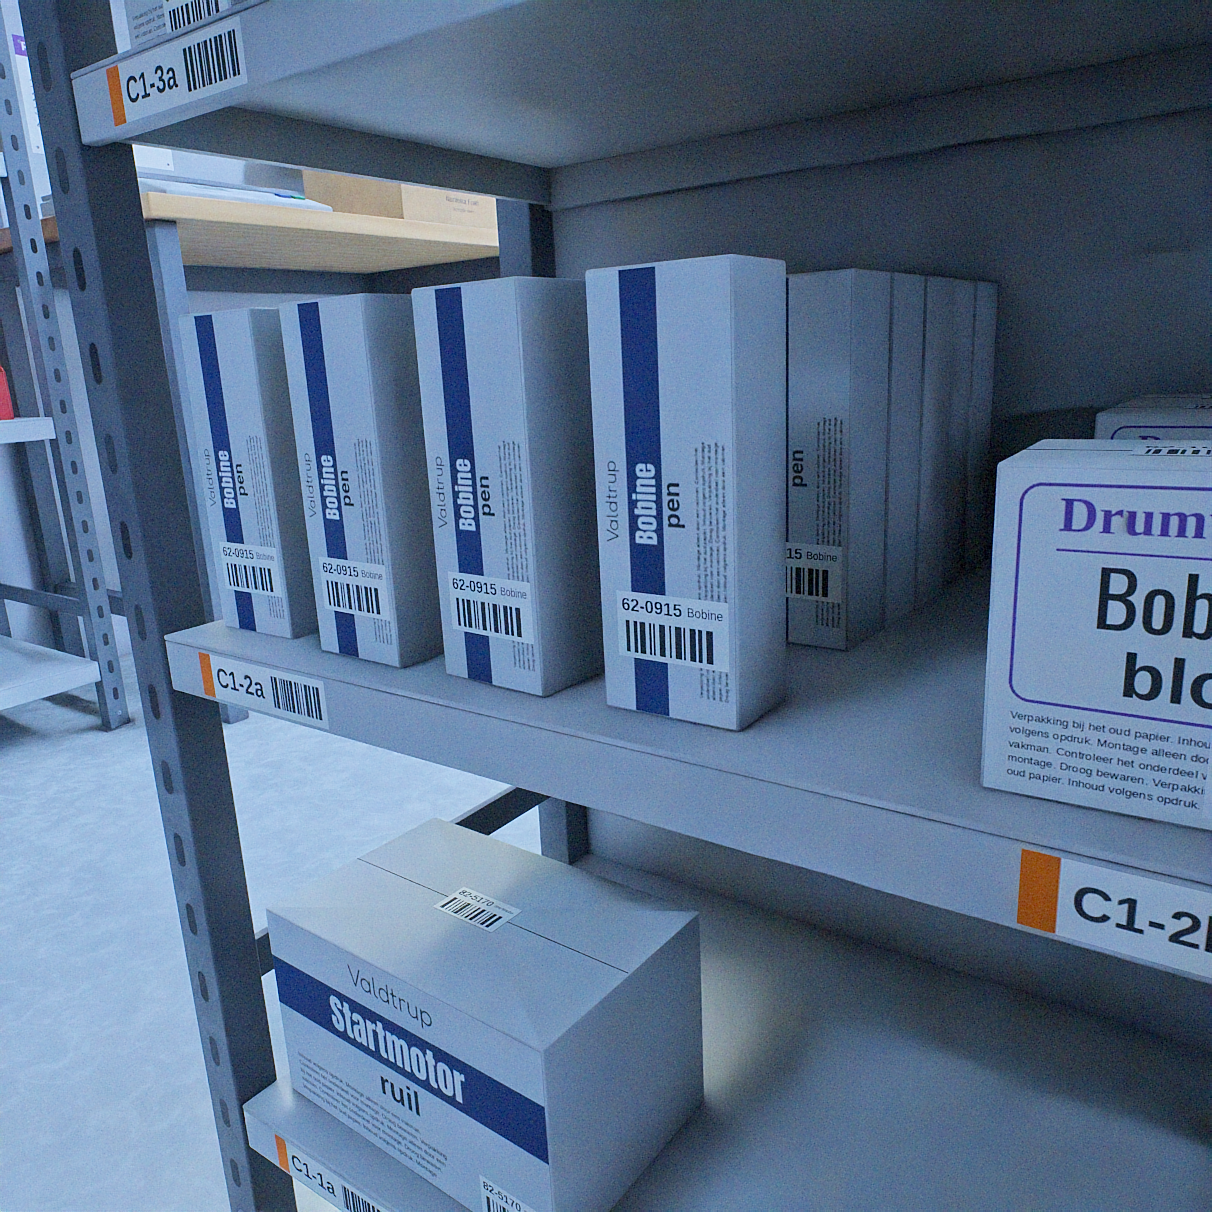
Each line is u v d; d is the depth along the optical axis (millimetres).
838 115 648
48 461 1966
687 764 365
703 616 379
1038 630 303
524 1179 520
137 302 536
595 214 788
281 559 533
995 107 593
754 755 361
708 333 350
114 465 552
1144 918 280
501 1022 508
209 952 622
